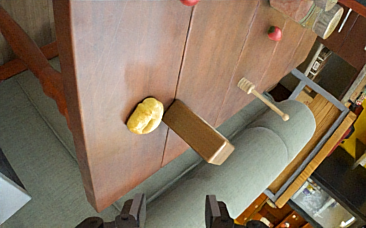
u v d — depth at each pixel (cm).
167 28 30.5
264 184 71.4
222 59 44.7
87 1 21.3
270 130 78.3
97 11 22.6
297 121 81.2
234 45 44.5
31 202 61.5
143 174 51.7
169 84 38.3
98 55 26.0
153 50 31.3
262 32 49.0
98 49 25.5
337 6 37.3
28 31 99.0
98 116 31.8
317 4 31.6
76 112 30.1
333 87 287.3
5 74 83.0
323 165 289.7
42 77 54.5
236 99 61.7
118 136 37.5
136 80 32.7
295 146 78.8
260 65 59.0
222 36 40.0
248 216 426.0
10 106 76.5
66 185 65.8
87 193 46.4
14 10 89.2
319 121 120.8
